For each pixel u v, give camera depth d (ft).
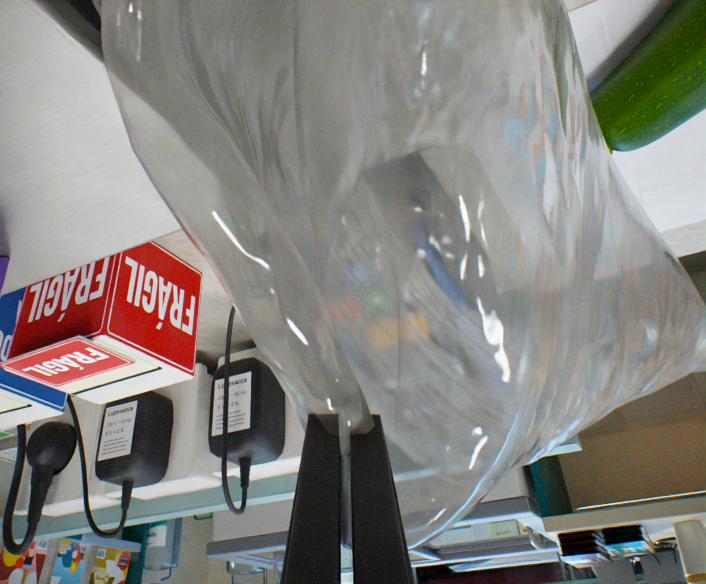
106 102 0.701
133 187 0.821
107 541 8.318
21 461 1.715
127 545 8.578
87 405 1.754
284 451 1.391
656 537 4.394
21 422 1.383
